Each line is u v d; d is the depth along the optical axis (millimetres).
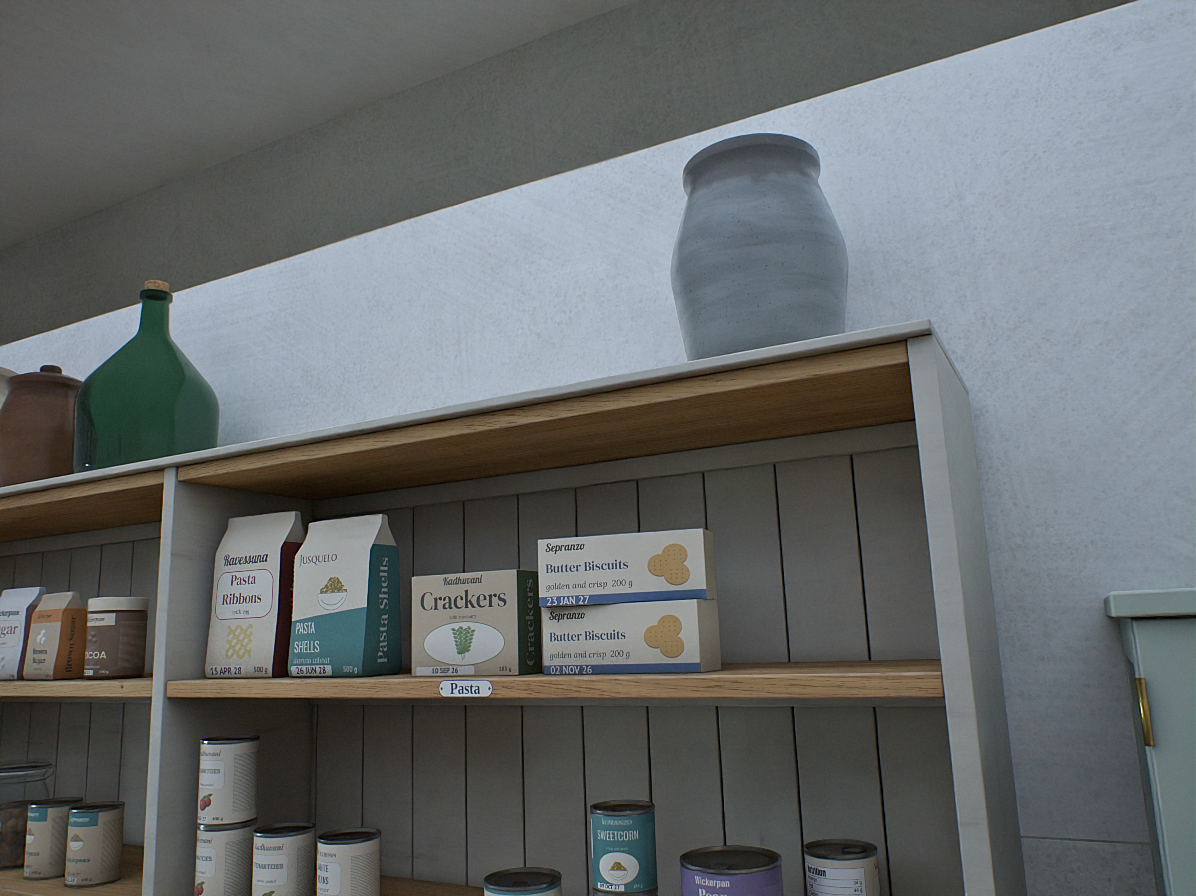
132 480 1341
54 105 1608
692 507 1207
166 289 1598
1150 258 1011
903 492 1083
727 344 973
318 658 1168
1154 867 883
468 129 1523
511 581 1052
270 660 1214
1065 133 1074
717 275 979
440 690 1022
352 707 1425
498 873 1034
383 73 1558
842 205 1191
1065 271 1050
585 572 1001
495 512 1355
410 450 1144
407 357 1506
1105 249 1034
